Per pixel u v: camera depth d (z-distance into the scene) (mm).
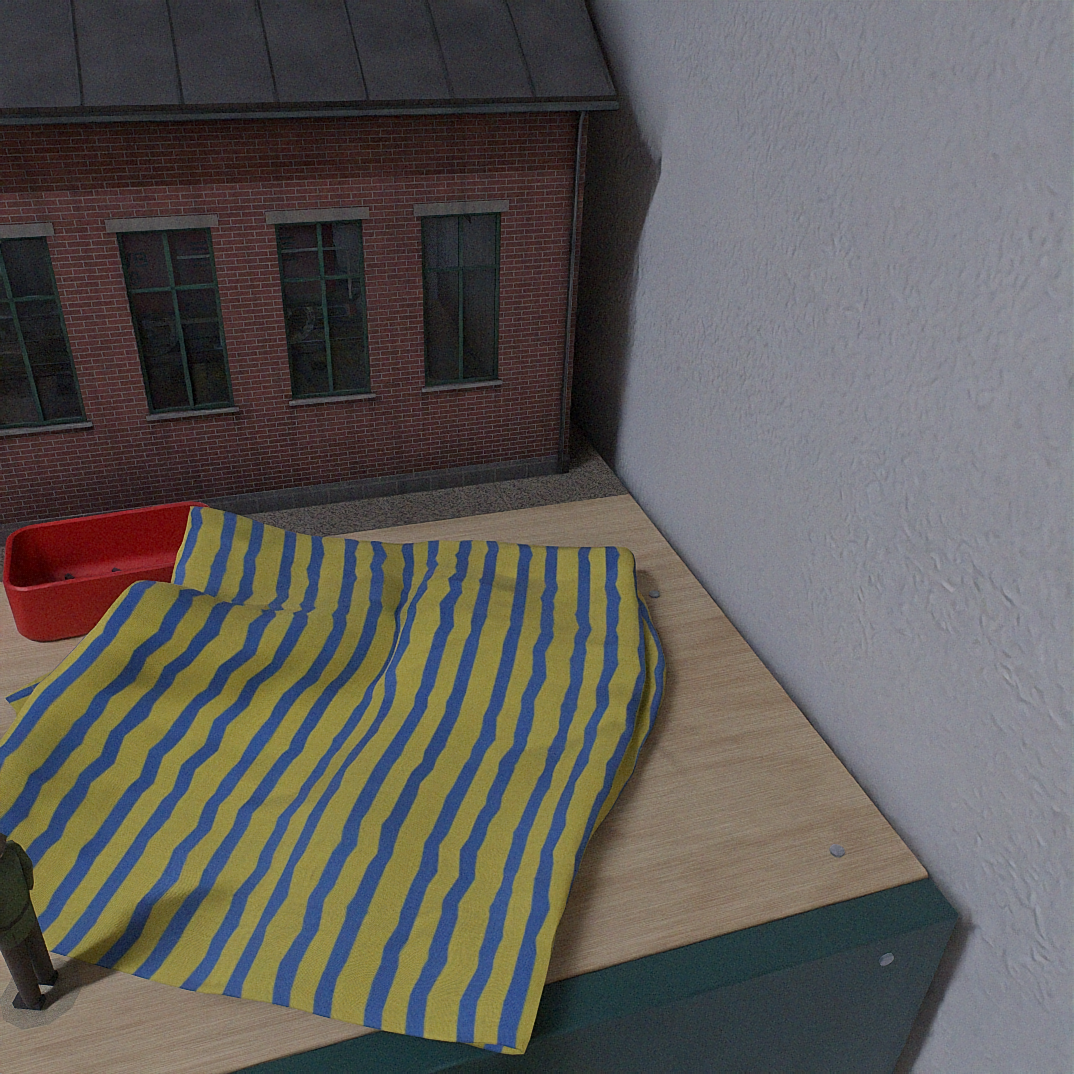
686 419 587
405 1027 329
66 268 498
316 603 476
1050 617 342
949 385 373
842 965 373
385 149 515
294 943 348
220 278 524
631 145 605
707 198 526
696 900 382
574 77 522
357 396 581
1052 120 312
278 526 590
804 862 399
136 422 550
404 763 413
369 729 436
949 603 390
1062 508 331
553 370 614
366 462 608
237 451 578
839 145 415
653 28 557
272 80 479
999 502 357
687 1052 372
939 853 418
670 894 384
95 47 466
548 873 367
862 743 461
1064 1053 365
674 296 579
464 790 411
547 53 525
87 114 451
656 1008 348
